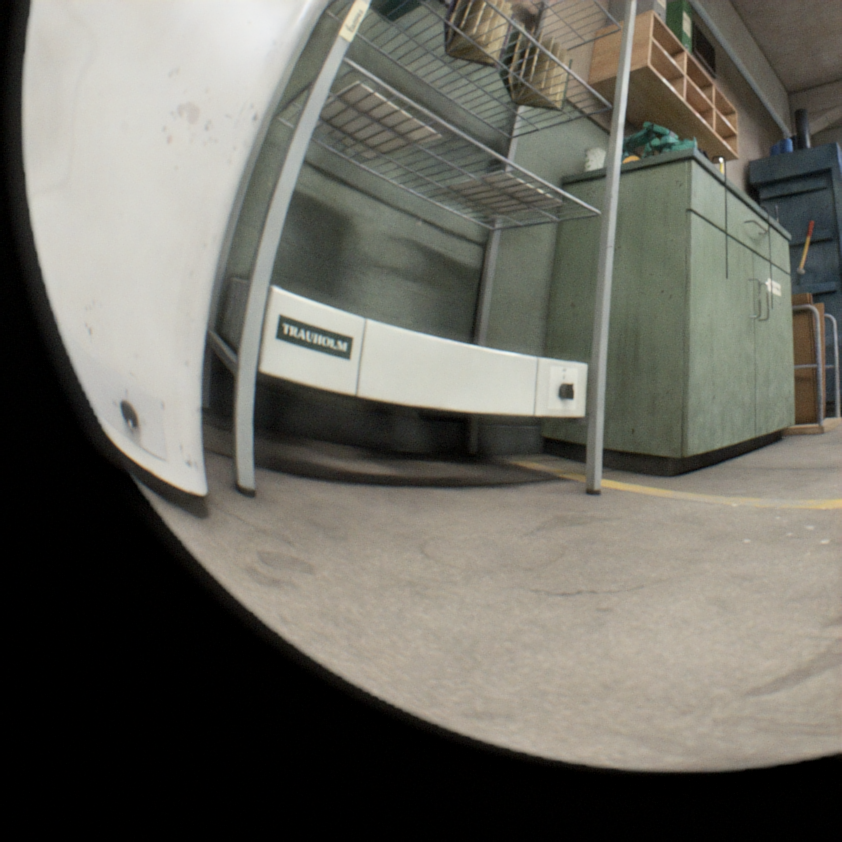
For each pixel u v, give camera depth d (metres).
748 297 1.615
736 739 0.074
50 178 0.096
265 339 0.399
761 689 0.145
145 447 0.103
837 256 2.856
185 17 0.278
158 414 0.146
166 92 0.254
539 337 1.379
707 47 3.355
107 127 0.184
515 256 1.396
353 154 0.990
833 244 2.908
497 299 1.282
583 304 1.397
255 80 0.351
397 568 0.271
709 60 3.340
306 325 0.460
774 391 1.634
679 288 1.277
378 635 0.129
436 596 0.240
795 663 0.180
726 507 0.724
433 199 1.181
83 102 0.155
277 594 0.098
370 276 0.945
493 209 1.157
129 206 0.197
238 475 0.257
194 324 0.232
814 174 3.208
